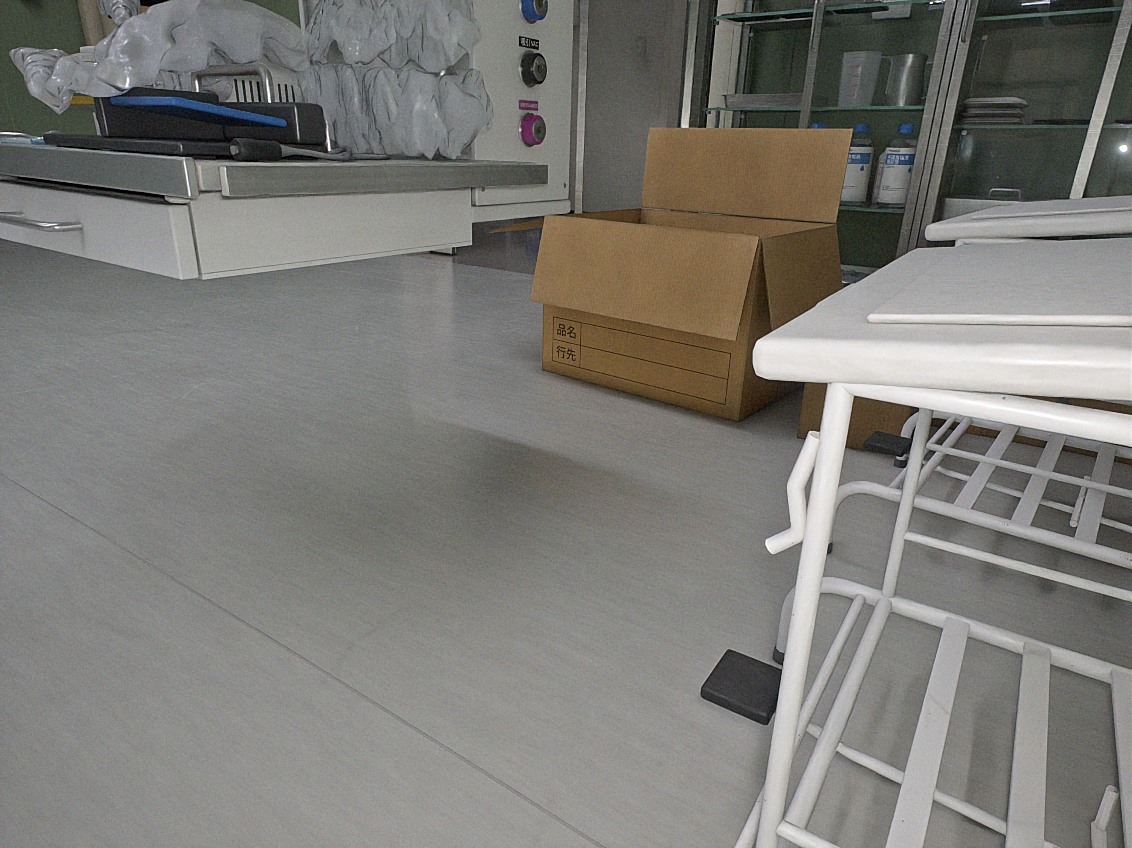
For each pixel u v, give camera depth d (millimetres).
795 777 742
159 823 677
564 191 1337
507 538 1168
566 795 713
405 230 962
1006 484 1414
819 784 574
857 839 679
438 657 896
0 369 1906
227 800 700
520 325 2530
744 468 1449
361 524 1198
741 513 1270
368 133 1269
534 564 1098
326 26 1240
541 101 1229
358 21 1212
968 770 759
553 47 1224
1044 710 655
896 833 532
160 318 2471
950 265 520
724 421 1695
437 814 690
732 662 709
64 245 861
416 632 940
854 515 1275
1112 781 754
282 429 1575
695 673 882
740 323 1622
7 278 3020
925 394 325
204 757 747
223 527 1178
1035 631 982
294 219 826
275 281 3153
